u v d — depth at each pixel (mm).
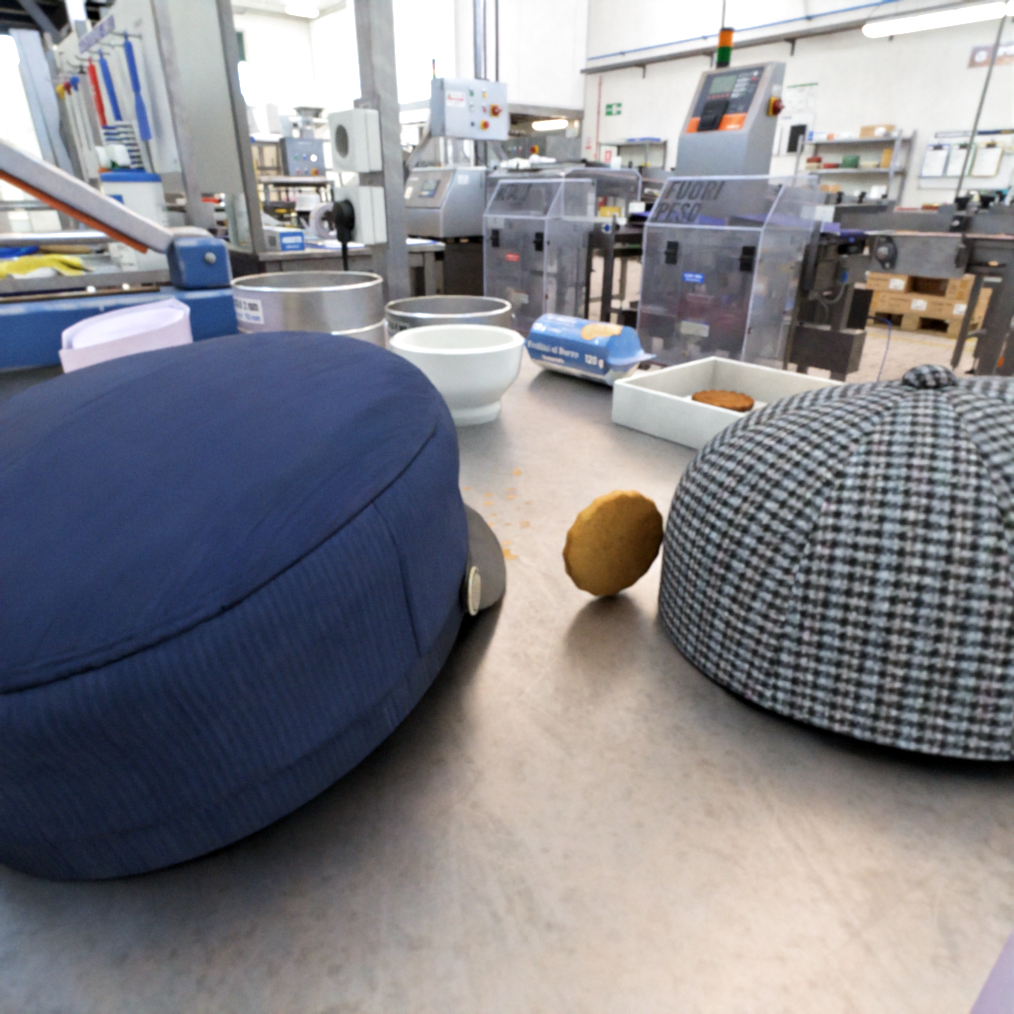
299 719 185
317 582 174
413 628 214
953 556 210
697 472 278
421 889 186
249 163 1423
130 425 188
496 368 526
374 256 991
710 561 256
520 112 10391
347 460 190
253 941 173
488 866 193
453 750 233
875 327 5554
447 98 3721
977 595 208
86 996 162
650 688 262
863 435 237
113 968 167
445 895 185
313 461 185
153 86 1341
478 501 419
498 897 184
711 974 166
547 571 342
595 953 171
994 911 181
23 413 204
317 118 9587
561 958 170
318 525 176
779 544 236
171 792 172
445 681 265
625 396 542
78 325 586
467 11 9343
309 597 173
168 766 168
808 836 202
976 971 167
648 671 271
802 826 205
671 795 215
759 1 8564
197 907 182
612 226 3036
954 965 168
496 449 503
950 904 182
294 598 170
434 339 599
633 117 10447
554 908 181
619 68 10254
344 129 903
